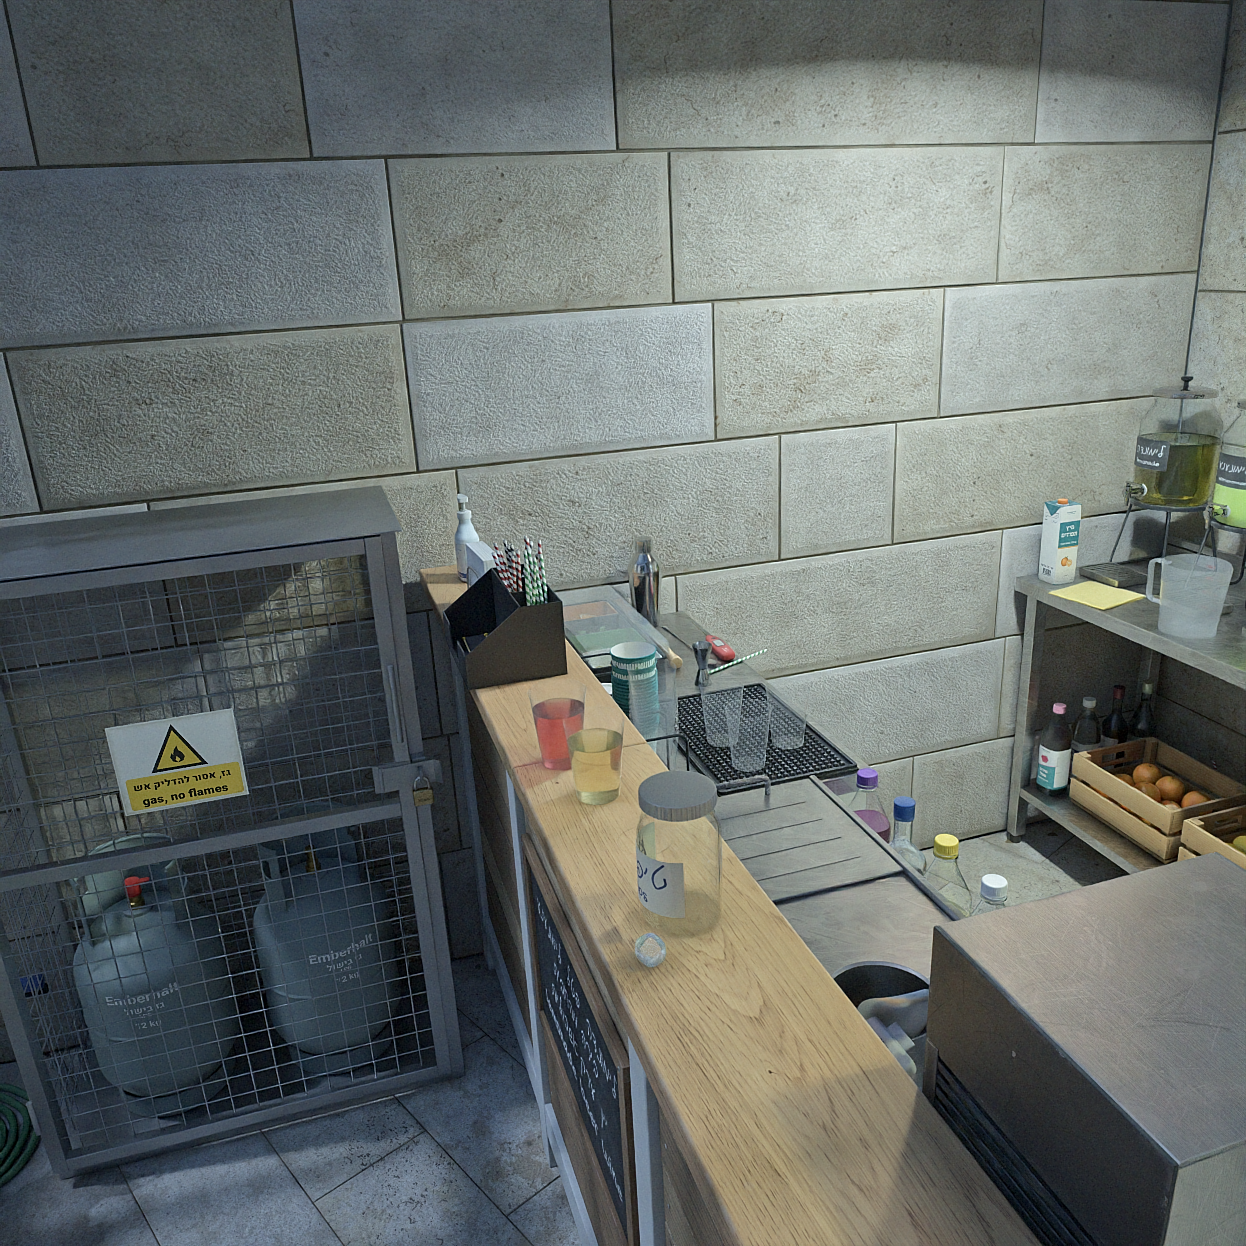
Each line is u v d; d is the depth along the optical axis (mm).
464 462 2350
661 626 2515
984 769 3118
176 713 2327
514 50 2118
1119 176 2636
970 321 2633
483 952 2952
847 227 2455
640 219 2303
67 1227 2014
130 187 1986
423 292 2211
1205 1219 625
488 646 1671
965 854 3108
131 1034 2119
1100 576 2818
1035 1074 717
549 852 1228
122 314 2049
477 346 2279
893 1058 877
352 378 2220
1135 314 2780
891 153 2431
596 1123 1536
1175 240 2747
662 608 2619
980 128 2480
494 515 2410
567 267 2287
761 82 2289
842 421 2611
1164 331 2826
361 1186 2080
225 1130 2172
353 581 2329
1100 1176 664
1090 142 2587
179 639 2277
